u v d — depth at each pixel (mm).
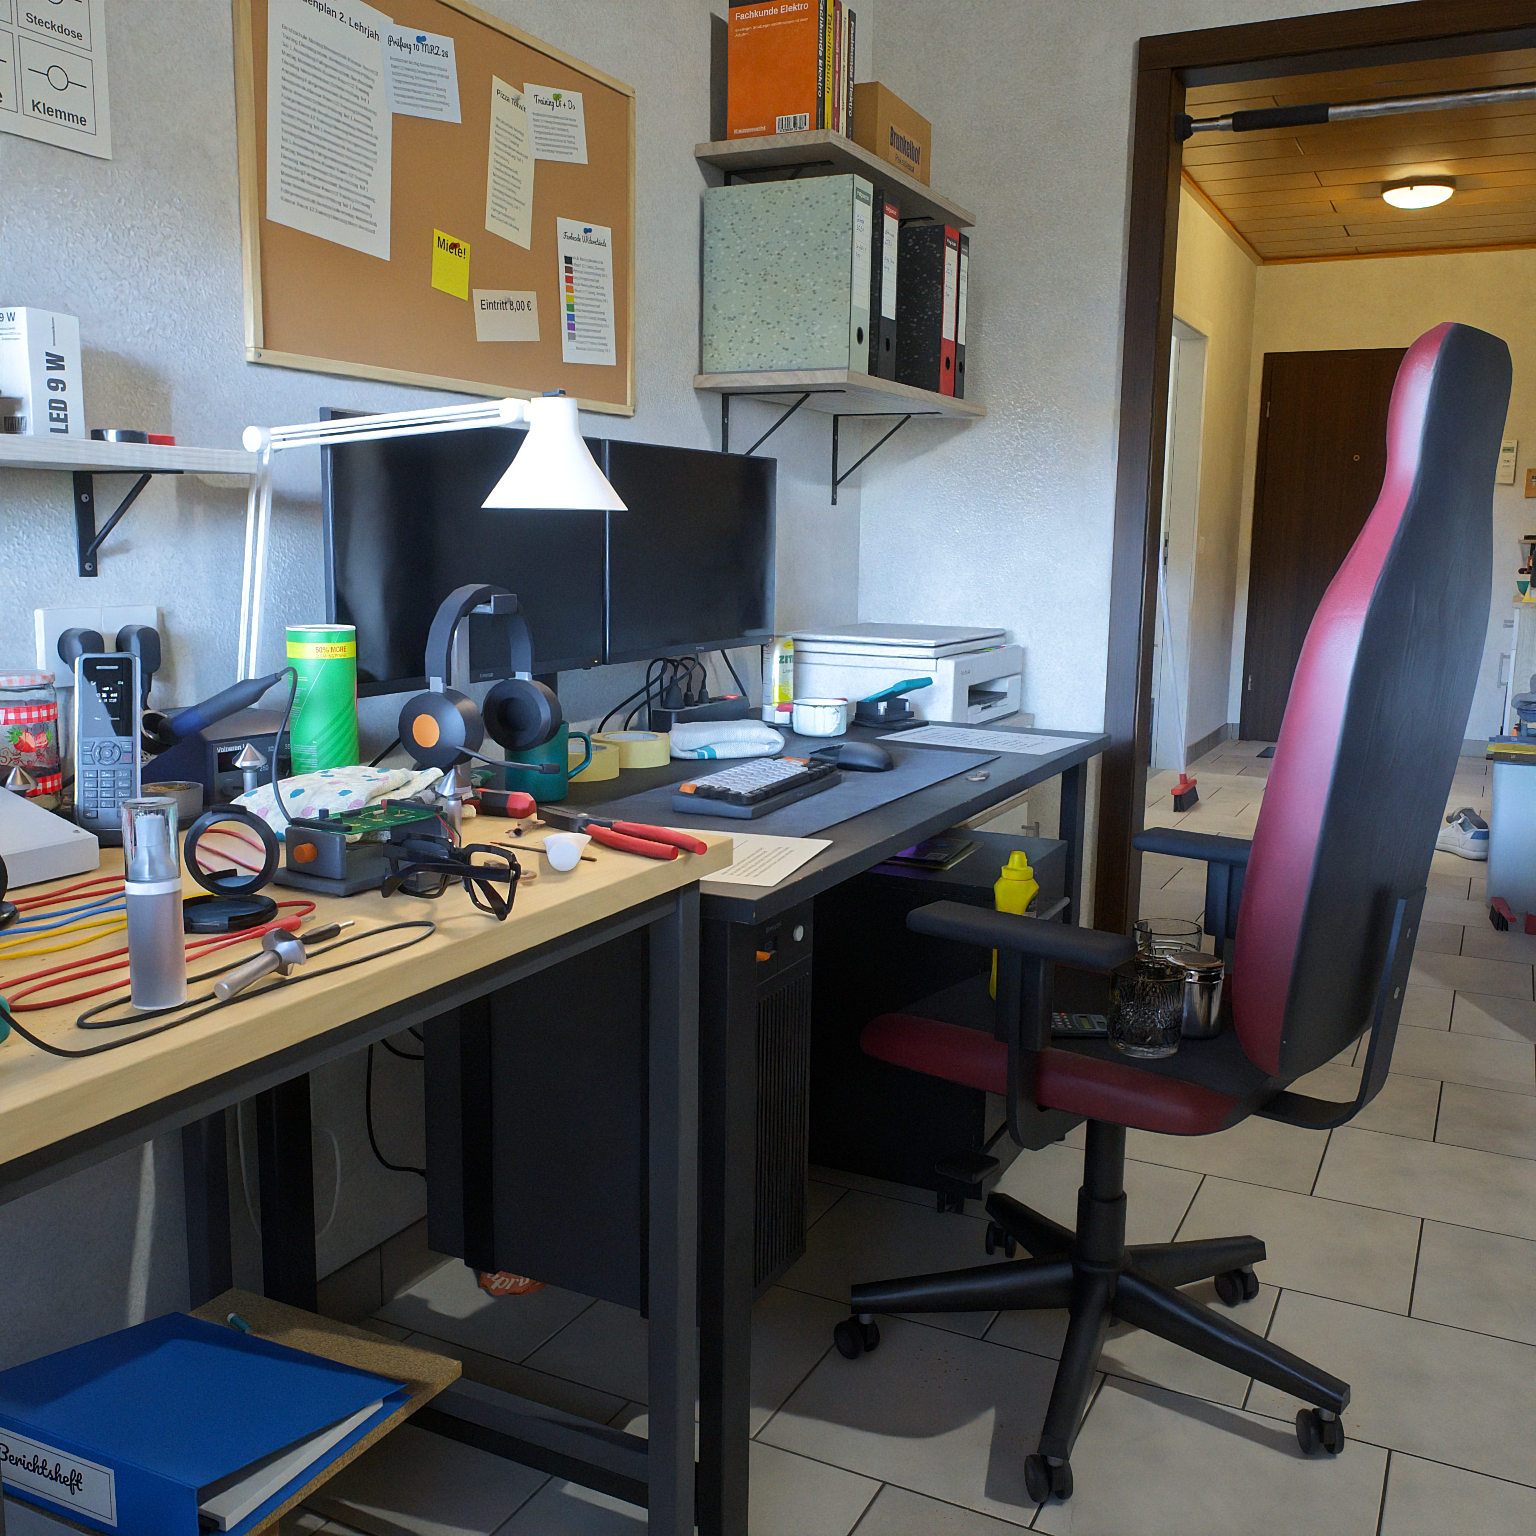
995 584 3218
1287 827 1460
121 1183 1651
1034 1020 1583
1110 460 3071
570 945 1184
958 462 3218
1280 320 7650
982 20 3067
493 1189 1692
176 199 1604
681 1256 1390
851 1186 2465
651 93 2424
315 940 992
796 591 3074
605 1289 1638
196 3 1606
